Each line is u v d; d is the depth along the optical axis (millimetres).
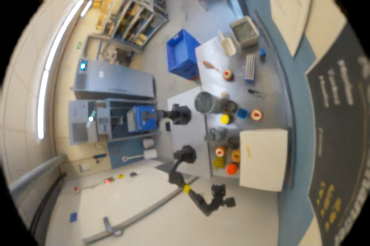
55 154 1167
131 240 494
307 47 137
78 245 253
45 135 947
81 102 1348
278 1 125
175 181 641
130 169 2164
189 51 1196
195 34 1739
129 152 2652
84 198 821
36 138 634
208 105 804
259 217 589
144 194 1069
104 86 1654
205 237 538
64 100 1421
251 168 519
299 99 298
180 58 1433
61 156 1134
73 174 1443
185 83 2031
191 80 1927
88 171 1737
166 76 2404
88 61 1349
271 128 537
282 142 409
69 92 1507
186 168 1089
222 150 708
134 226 648
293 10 97
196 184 1349
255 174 503
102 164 2036
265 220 536
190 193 513
